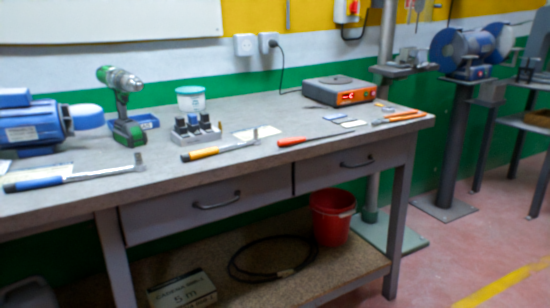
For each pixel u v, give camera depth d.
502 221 2.449
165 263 1.739
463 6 2.317
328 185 1.345
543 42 2.395
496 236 2.304
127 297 1.108
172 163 1.077
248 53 1.675
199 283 1.530
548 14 2.345
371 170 1.431
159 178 0.992
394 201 1.634
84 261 1.686
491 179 2.975
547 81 2.354
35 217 0.869
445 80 2.238
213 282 1.622
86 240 1.657
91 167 1.057
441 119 2.592
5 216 0.841
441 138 2.666
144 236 1.055
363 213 2.350
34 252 1.573
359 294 1.870
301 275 1.653
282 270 1.683
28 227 0.870
